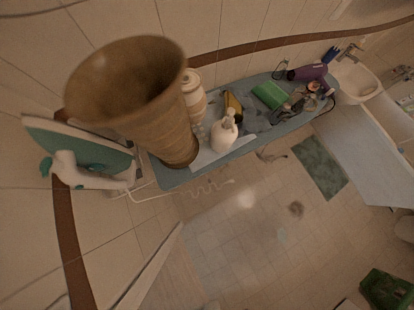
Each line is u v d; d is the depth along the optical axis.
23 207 0.174
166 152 0.255
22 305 0.133
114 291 0.262
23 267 0.144
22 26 0.160
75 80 0.130
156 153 0.258
